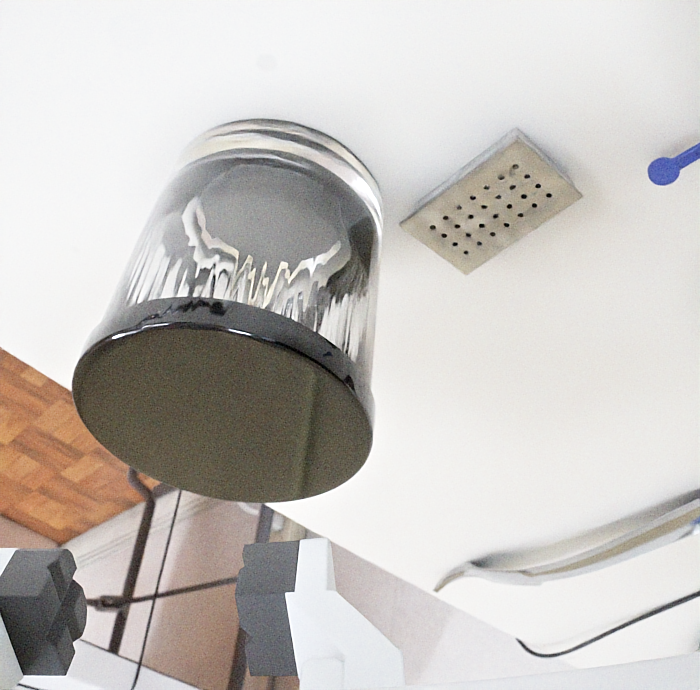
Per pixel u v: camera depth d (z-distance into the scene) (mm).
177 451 237
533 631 546
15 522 2246
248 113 255
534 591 495
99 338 204
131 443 237
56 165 279
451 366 338
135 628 1751
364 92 245
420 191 272
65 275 322
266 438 226
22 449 1917
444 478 404
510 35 224
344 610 120
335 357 205
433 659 1078
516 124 247
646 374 328
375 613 1214
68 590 144
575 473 389
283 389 208
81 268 318
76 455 1902
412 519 439
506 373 338
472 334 322
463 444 380
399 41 230
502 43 226
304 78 243
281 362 200
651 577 468
